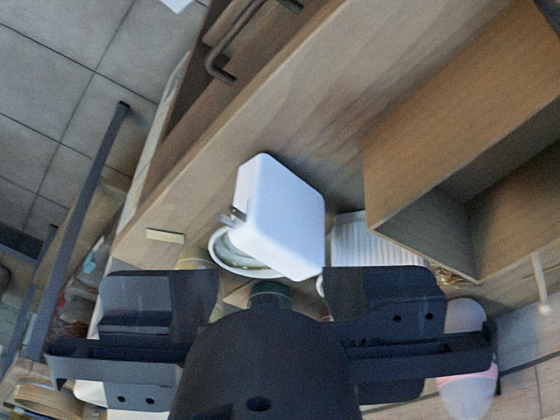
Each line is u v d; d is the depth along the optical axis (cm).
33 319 263.7
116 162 170.1
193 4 117.1
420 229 34.1
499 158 35.4
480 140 24.3
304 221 37.3
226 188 42.0
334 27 28.4
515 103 22.7
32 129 158.2
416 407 64.8
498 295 54.6
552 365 49.8
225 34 39.0
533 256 37.2
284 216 35.6
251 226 32.9
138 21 121.8
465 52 28.1
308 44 29.6
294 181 38.6
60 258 110.2
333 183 40.4
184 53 130.2
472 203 39.3
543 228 31.5
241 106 34.5
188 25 122.5
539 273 36.0
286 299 53.9
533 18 23.2
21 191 189.1
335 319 21.9
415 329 16.2
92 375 16.1
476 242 37.2
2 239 224.6
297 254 35.0
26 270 200.8
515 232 33.9
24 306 181.8
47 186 184.8
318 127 35.4
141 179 99.2
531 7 23.6
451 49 28.6
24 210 200.7
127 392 17.0
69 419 105.3
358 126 35.0
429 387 64.7
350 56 30.0
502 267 33.8
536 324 54.4
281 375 11.2
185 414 10.5
